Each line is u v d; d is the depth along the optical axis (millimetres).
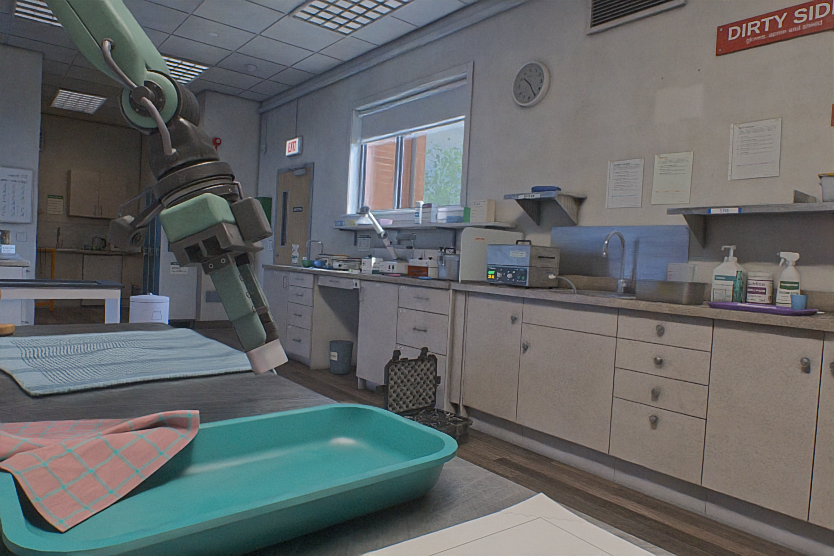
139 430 348
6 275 3347
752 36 2713
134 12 4738
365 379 4382
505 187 3991
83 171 8782
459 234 4358
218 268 463
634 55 3222
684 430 2381
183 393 557
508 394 3166
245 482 342
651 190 3128
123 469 318
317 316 4976
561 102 3622
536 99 3731
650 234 3124
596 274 3391
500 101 4044
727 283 2672
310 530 287
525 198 3644
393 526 304
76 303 8675
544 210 3715
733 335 2234
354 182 5680
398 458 392
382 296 4086
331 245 5903
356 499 301
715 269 2725
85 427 432
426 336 3685
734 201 2782
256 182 7453
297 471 364
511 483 373
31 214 5872
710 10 2887
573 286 3192
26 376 567
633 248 3203
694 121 2945
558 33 3649
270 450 389
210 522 240
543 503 323
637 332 2560
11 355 662
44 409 477
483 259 3603
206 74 6359
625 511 2385
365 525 304
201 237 442
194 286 7040
